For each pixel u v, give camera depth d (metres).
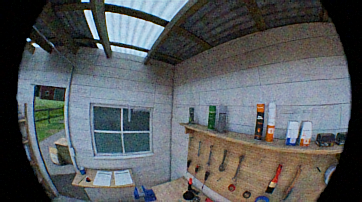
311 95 0.189
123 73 1.032
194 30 0.666
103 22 0.384
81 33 0.442
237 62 0.633
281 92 0.362
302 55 0.216
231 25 0.522
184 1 0.380
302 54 0.215
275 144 0.283
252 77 0.533
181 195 0.677
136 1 0.343
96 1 0.170
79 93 0.672
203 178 0.737
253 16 0.343
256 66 0.507
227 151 0.607
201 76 0.971
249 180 0.393
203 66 0.956
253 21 0.411
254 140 0.393
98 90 0.836
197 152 0.871
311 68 0.176
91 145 0.708
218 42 0.796
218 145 0.686
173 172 1.262
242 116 0.578
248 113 0.543
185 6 0.366
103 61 0.860
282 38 0.311
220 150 0.660
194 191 0.720
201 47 0.943
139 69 1.162
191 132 0.927
